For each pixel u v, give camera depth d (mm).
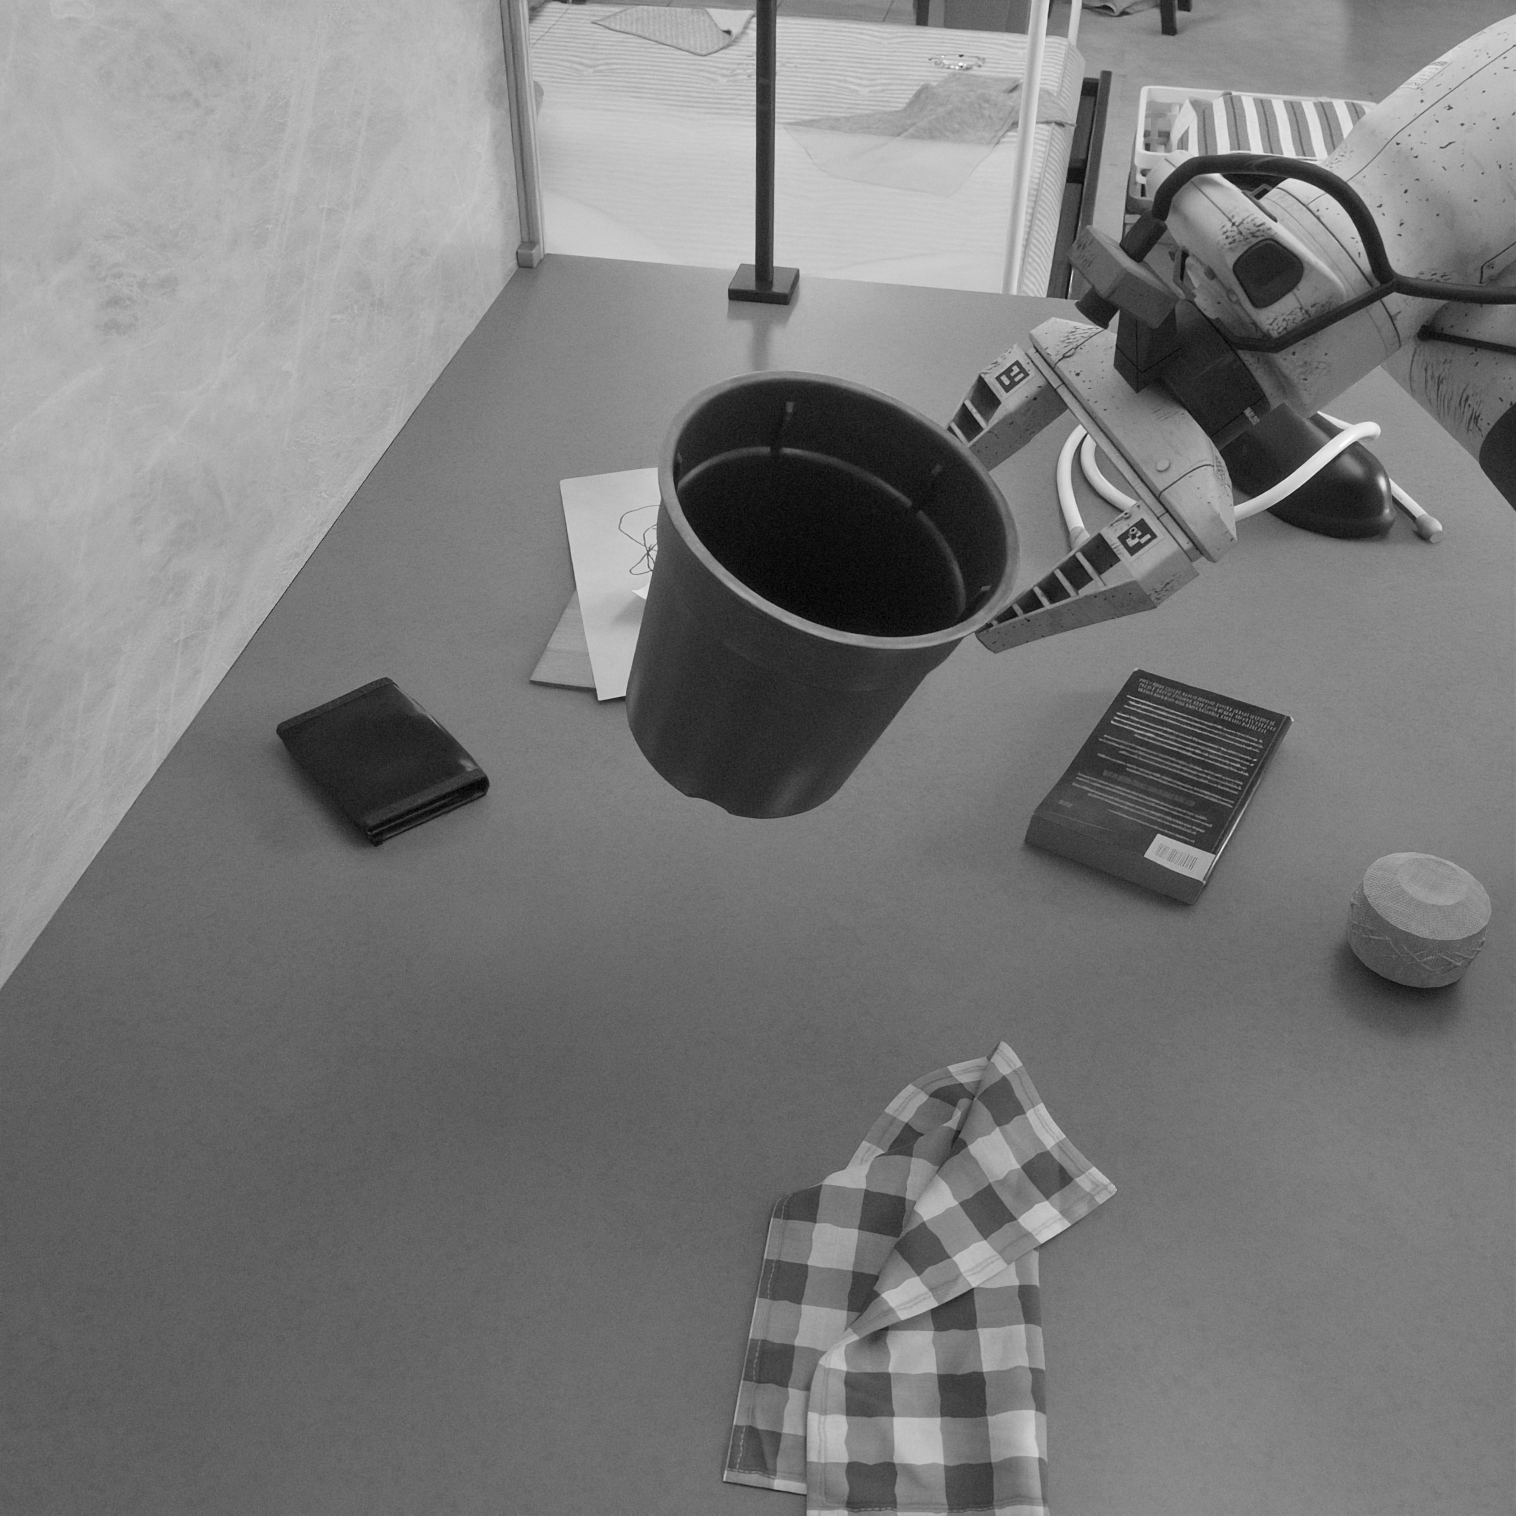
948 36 2939
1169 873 991
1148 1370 770
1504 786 1079
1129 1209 836
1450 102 666
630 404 1456
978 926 983
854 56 2857
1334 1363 773
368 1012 931
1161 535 695
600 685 1148
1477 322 720
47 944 969
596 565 1260
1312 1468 735
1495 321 713
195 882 1008
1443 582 1254
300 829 1044
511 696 1146
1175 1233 825
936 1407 753
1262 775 1055
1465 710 1138
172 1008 933
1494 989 947
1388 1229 827
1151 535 698
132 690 1043
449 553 1279
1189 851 1001
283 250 1166
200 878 1011
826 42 2910
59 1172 850
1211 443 705
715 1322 787
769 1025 925
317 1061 905
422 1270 808
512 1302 795
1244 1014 932
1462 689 1155
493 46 1520
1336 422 1406
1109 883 1010
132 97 957
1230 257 652
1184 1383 765
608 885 1007
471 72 1474
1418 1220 831
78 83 904
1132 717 1099
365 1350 776
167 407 1040
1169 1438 745
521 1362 772
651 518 1310
